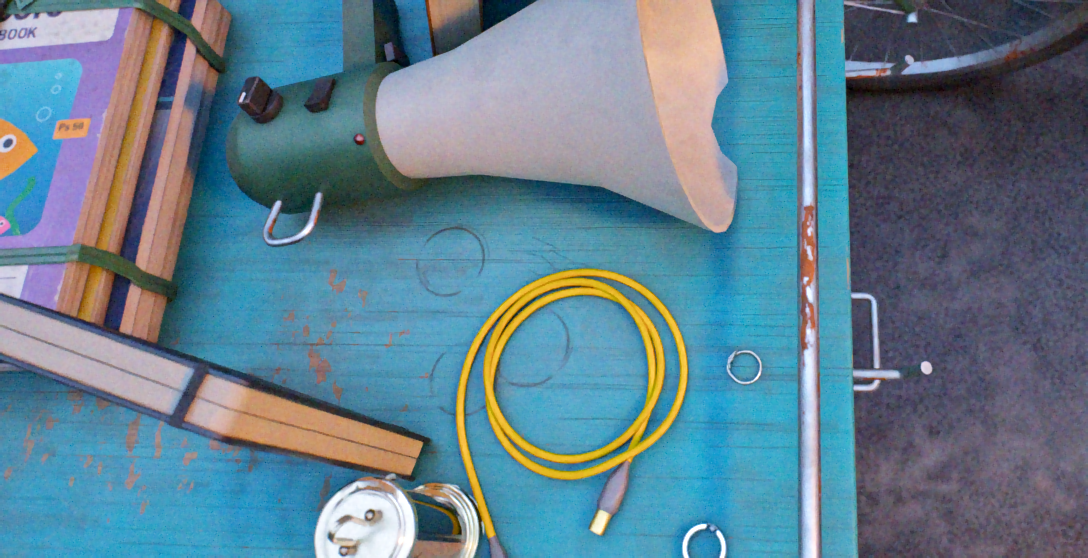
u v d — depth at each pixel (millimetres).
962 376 1460
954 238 1548
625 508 564
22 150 599
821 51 670
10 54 631
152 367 416
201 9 694
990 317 1490
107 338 428
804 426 508
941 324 1496
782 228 622
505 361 609
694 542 552
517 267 634
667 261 622
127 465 613
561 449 583
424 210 659
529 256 636
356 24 675
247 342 636
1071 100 1618
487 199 657
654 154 499
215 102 717
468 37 668
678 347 594
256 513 590
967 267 1526
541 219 645
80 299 578
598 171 545
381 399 609
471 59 570
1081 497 1373
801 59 597
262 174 604
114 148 614
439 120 575
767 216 626
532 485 576
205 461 607
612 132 512
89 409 631
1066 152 1583
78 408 633
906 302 1516
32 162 594
